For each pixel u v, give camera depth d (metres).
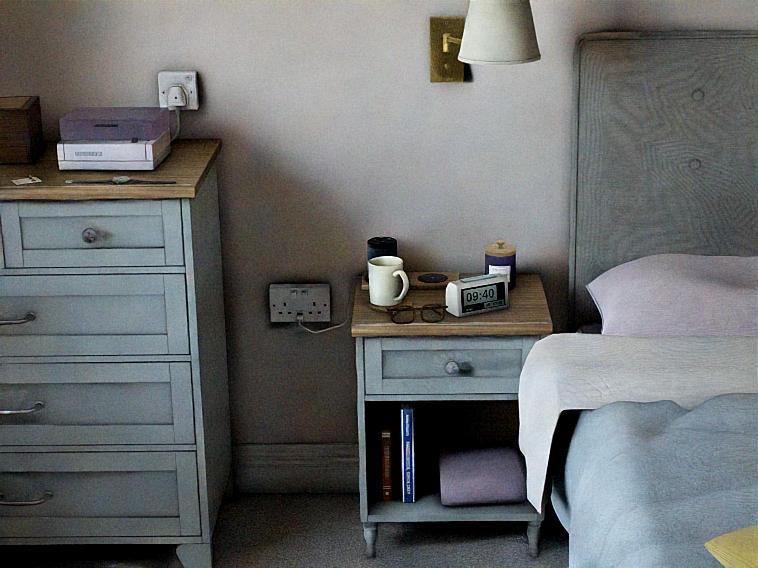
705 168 3.488
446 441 3.780
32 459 3.349
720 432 2.703
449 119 3.558
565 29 3.487
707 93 3.437
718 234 3.537
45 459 3.348
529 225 3.634
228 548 3.572
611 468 2.604
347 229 3.646
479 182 3.603
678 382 2.854
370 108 3.554
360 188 3.614
